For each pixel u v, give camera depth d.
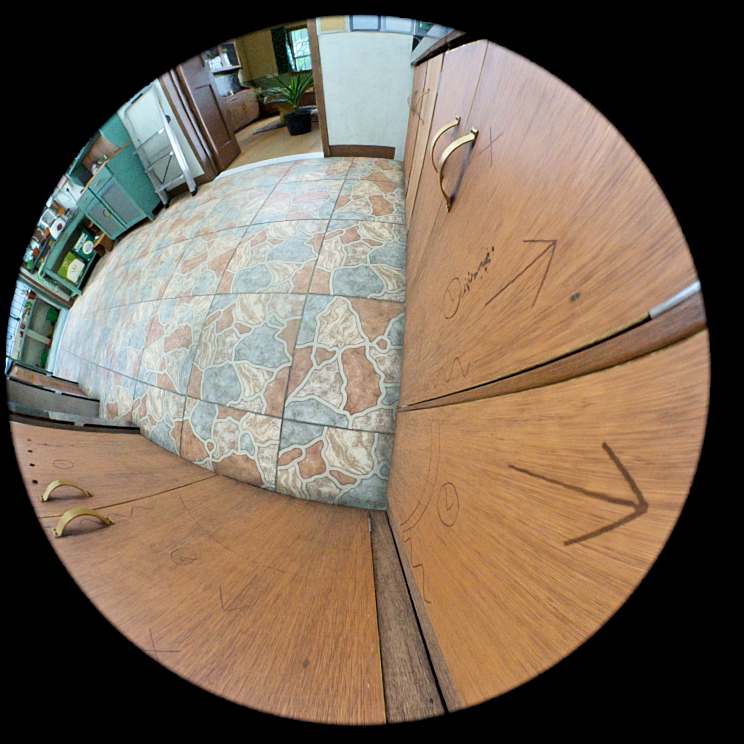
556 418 0.068
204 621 0.063
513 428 0.102
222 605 0.098
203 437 0.547
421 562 0.172
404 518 0.288
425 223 0.375
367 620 0.125
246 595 0.129
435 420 0.247
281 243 0.708
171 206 0.921
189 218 0.825
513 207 0.095
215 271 0.692
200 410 0.567
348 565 0.241
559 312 0.071
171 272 0.715
